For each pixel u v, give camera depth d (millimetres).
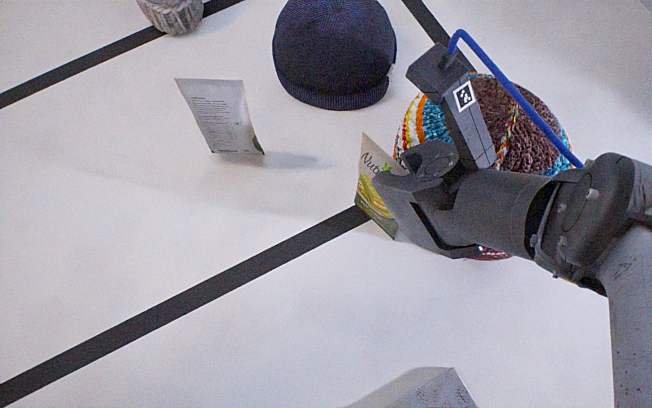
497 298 681
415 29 842
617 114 783
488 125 578
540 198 375
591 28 844
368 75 737
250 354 656
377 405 633
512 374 646
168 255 704
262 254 704
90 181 745
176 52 827
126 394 638
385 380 644
